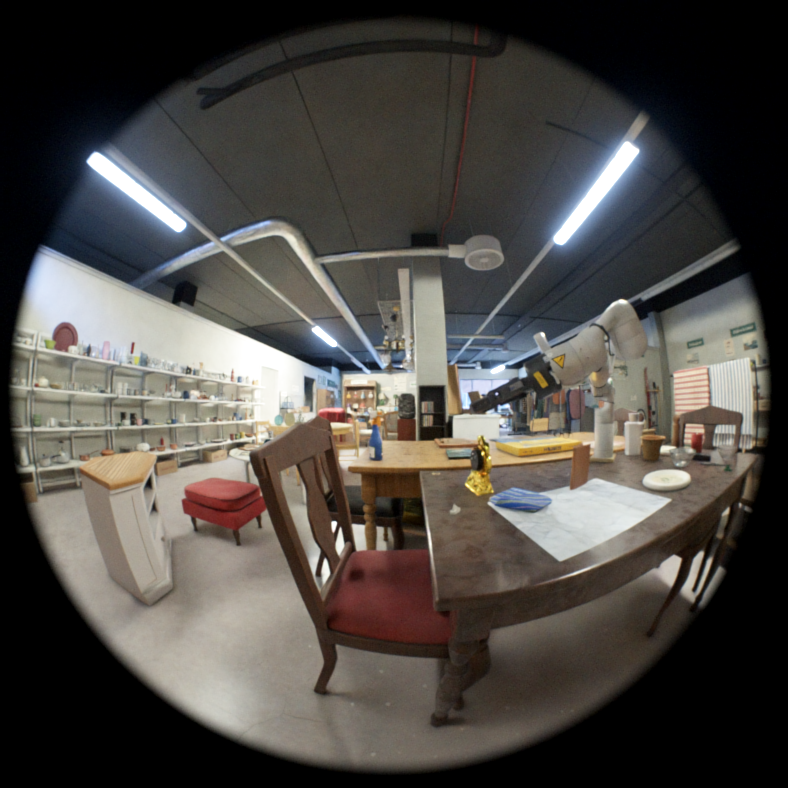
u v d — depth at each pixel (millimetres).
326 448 749
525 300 5090
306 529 1747
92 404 1503
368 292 5109
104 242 1497
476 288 4772
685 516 201
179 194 1545
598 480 560
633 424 737
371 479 1008
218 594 787
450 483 746
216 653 420
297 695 348
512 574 262
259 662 458
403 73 754
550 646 481
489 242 2513
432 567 312
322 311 6076
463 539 389
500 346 7716
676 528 193
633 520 288
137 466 818
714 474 255
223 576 948
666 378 3182
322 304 5632
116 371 1905
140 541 617
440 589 255
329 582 511
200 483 1497
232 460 3924
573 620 571
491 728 191
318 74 699
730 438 684
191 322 3372
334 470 783
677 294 2542
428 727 243
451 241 3247
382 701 367
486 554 328
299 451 564
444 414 2728
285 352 10438
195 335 3513
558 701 203
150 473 989
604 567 211
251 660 455
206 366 3869
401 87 902
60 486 825
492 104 953
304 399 11974
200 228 1693
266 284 3215
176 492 1971
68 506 701
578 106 617
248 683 336
